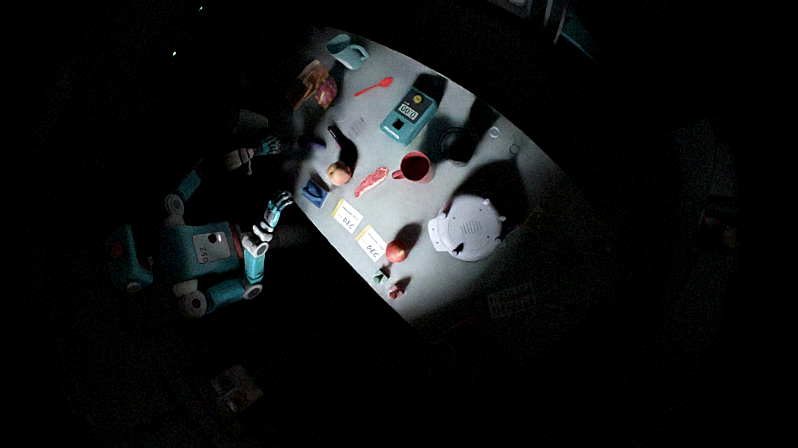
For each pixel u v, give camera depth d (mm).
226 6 1183
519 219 568
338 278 1895
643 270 870
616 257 396
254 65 1969
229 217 2499
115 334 823
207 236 569
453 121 611
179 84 1485
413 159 645
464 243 551
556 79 1048
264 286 2329
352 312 1879
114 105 887
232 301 603
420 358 1675
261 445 1146
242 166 2305
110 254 257
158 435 521
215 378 998
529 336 572
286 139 806
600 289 464
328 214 811
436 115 628
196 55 1416
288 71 839
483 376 639
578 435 717
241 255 669
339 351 2000
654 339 665
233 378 1135
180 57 1194
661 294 743
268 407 1537
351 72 719
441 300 680
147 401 691
